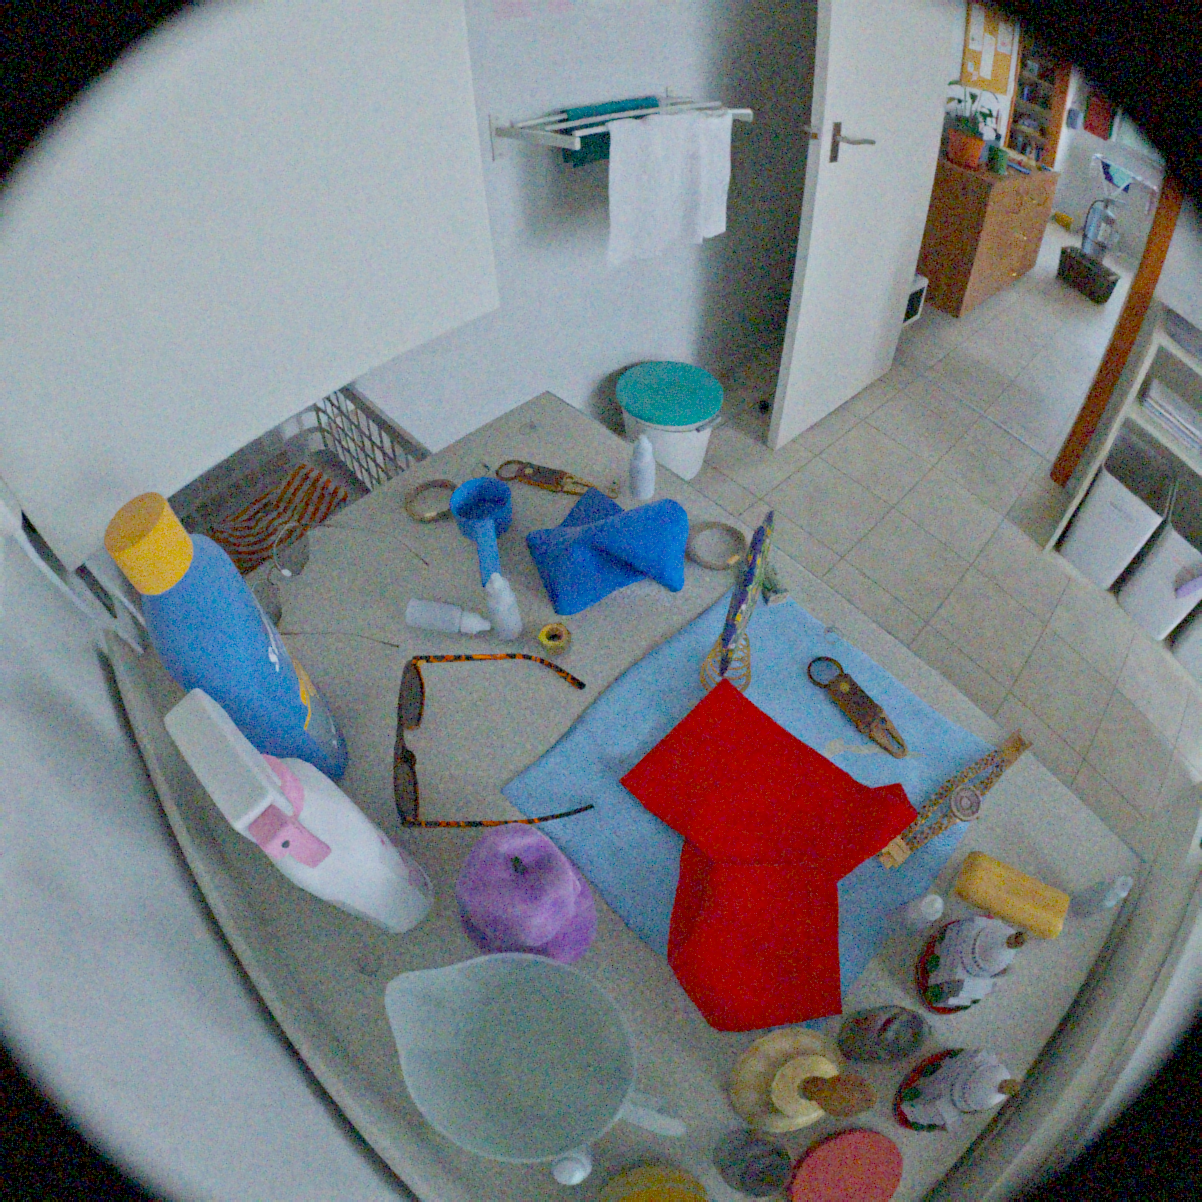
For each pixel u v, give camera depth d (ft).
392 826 1.558
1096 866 1.333
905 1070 1.117
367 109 1.366
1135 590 4.969
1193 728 4.402
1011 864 1.387
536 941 1.160
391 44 1.241
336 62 1.188
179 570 1.055
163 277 1.308
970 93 5.423
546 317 5.171
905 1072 1.114
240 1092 0.788
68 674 1.339
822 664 1.777
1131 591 5.024
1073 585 5.503
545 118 3.538
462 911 1.327
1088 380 7.841
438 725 1.722
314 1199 0.661
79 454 1.418
